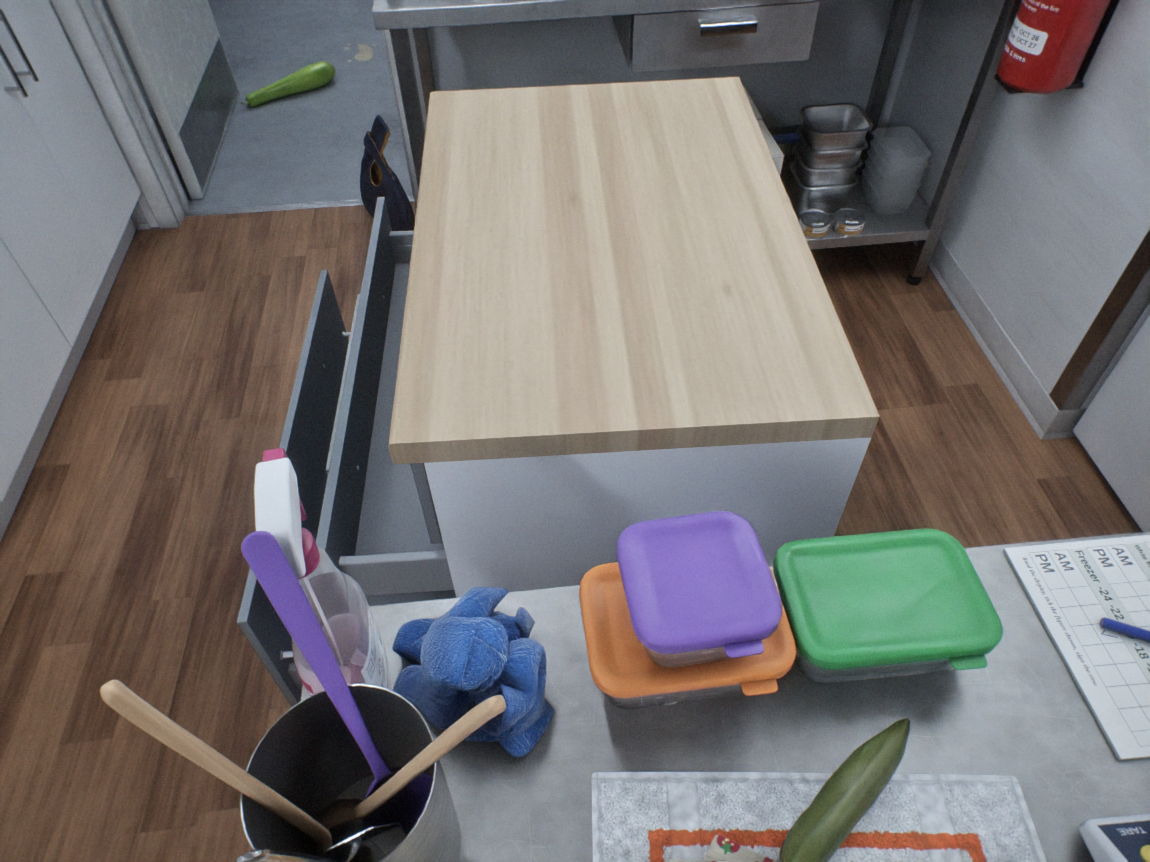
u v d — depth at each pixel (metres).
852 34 2.579
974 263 2.361
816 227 2.348
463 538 1.151
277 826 0.595
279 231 2.802
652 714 0.736
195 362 2.377
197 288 2.604
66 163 2.289
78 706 1.699
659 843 0.662
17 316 2.002
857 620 0.718
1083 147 1.889
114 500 2.050
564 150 1.440
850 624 0.716
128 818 1.552
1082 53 1.781
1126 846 0.624
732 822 0.671
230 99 3.328
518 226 1.291
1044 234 2.047
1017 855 0.652
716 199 1.329
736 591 0.664
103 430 2.207
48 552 1.952
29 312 2.051
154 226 2.829
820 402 1.025
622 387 1.050
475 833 0.673
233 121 3.310
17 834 1.540
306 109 3.367
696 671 0.687
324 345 1.820
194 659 1.761
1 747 1.648
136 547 1.955
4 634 1.812
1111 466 1.967
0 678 1.744
